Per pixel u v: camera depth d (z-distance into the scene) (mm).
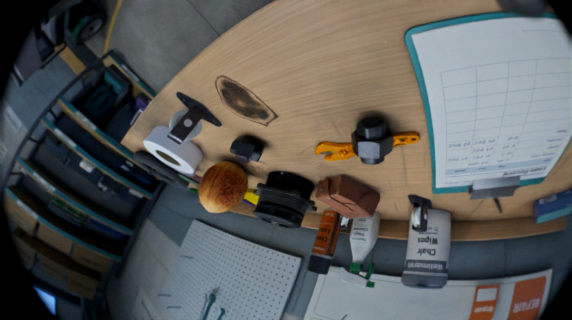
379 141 175
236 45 159
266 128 273
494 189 203
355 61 145
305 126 245
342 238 564
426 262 291
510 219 293
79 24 526
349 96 182
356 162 285
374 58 137
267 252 640
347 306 394
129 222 1505
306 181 395
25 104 512
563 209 121
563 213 127
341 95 184
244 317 478
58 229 653
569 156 91
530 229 234
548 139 101
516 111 107
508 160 159
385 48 126
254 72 186
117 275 991
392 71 142
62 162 954
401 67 135
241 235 771
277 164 371
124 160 1324
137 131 471
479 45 84
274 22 131
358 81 163
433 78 127
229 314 505
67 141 832
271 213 340
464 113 141
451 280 309
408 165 251
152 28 879
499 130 135
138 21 819
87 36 726
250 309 496
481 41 81
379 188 341
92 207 1174
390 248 468
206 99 248
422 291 331
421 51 111
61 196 747
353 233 454
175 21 827
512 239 273
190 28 870
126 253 1143
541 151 119
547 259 152
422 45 107
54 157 891
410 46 113
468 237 344
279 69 175
